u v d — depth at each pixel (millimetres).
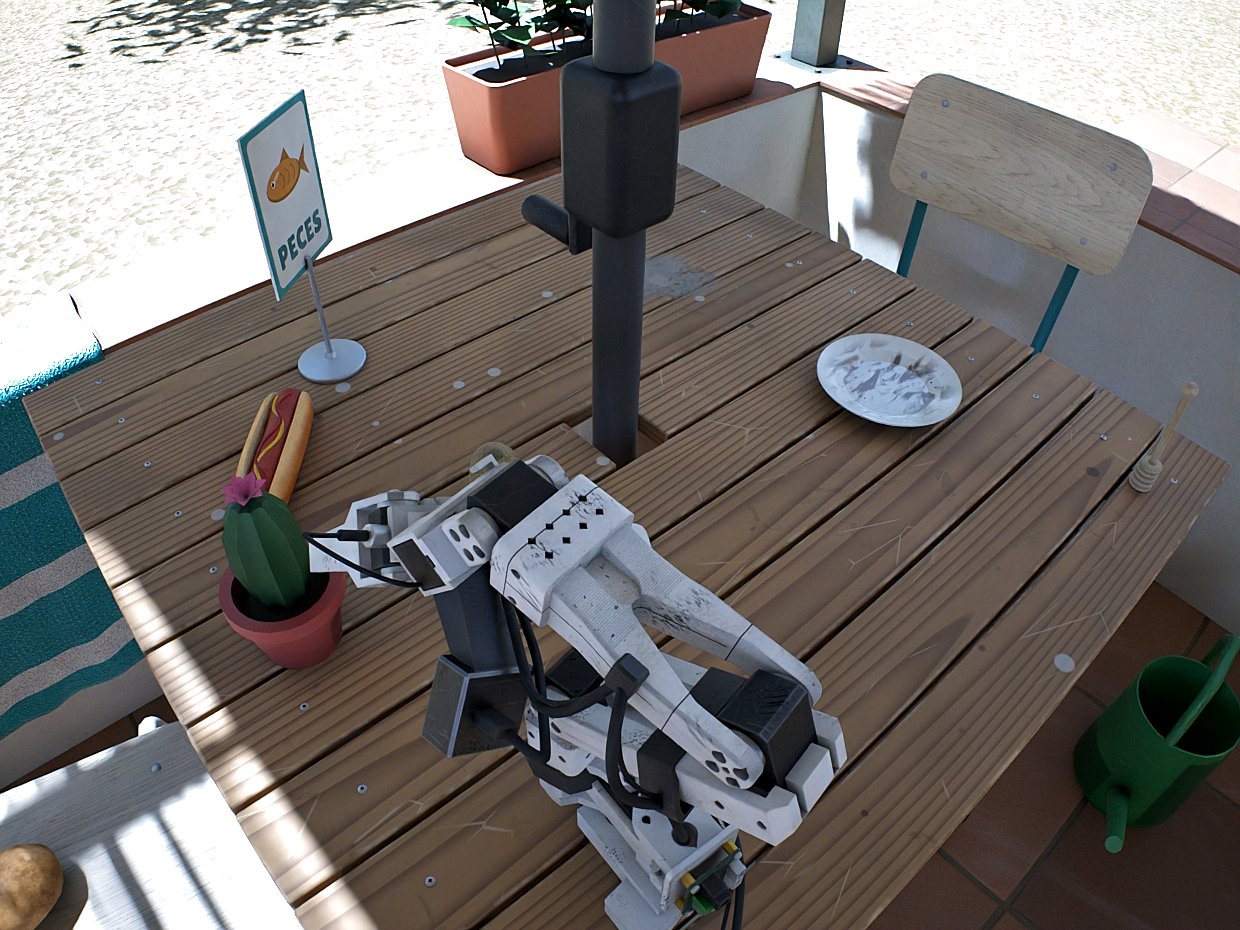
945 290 1648
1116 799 1120
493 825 493
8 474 971
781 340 835
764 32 1472
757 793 331
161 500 668
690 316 860
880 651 584
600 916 456
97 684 1225
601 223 572
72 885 696
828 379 773
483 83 1184
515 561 336
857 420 755
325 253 1133
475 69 1268
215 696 545
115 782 773
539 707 371
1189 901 1120
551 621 350
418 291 883
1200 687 1197
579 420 767
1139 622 1490
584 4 1217
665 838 416
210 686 550
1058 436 746
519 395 768
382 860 474
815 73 1657
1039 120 1120
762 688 330
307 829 485
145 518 654
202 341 819
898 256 1697
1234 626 1456
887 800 507
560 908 459
